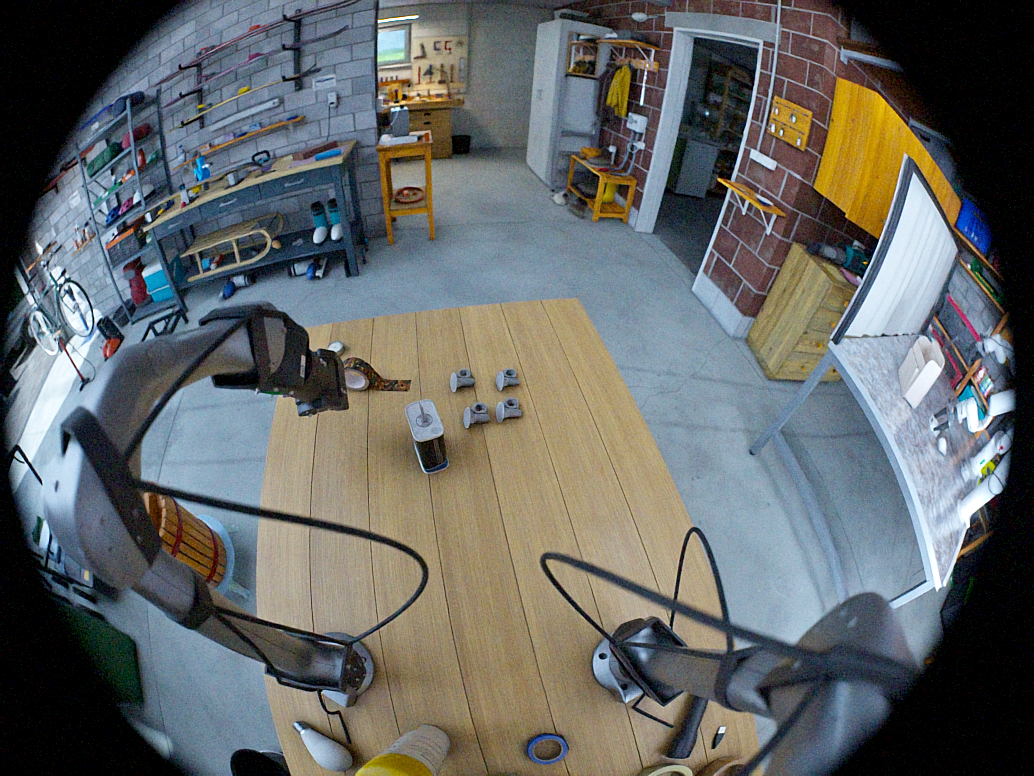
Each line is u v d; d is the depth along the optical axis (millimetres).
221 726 544
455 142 4474
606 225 3126
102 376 100
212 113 1440
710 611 461
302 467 596
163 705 451
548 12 3210
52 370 1527
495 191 3530
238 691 712
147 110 999
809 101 941
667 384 1855
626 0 1847
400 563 507
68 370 1574
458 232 2830
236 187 1580
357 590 470
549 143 3316
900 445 706
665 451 1580
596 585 500
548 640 443
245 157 1868
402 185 3630
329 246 2228
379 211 2590
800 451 1592
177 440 1399
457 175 3883
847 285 1342
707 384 1875
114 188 1099
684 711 347
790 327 1697
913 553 1006
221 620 155
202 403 1572
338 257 2539
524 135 4854
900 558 1025
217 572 953
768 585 1133
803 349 1662
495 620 461
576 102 2977
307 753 259
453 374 721
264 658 182
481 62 3802
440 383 747
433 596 478
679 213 3640
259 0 820
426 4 2839
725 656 160
